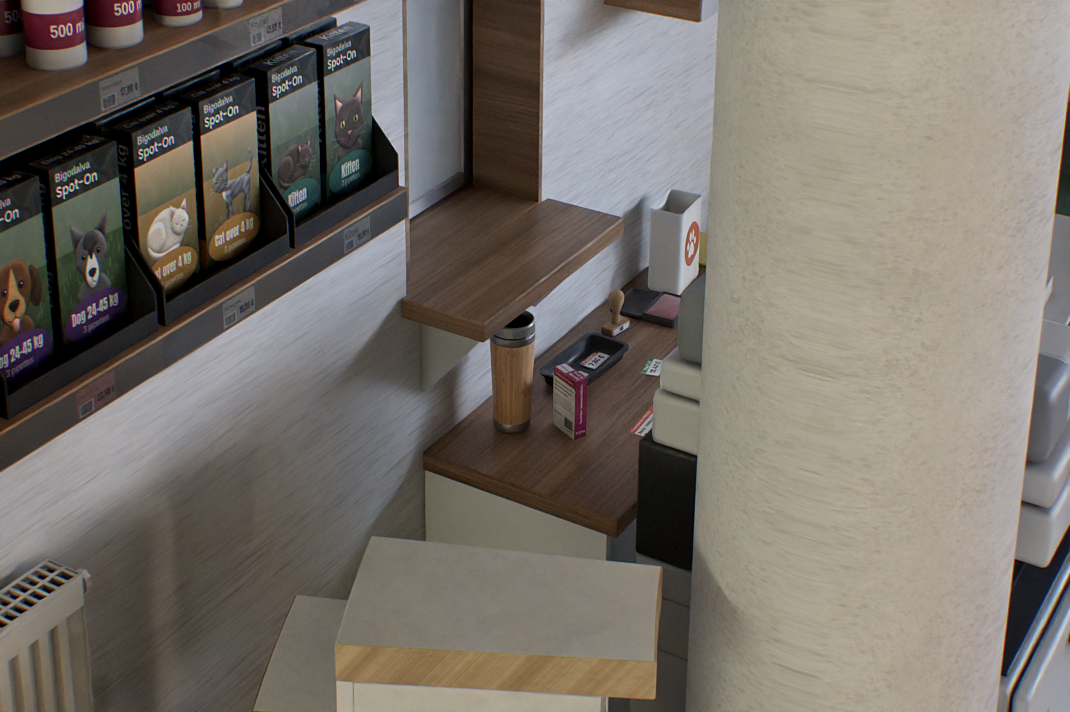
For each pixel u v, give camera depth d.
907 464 1.925
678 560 2.614
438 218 3.229
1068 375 2.311
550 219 3.234
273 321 2.632
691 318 2.486
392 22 2.767
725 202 1.967
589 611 1.980
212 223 2.187
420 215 3.240
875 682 2.019
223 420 2.567
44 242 1.937
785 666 2.045
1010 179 1.844
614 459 3.072
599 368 3.307
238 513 2.641
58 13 1.878
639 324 3.536
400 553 2.075
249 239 2.257
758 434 1.983
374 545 2.089
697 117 3.884
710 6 3.314
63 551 2.314
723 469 2.051
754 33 1.863
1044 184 1.893
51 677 2.199
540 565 2.058
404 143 2.861
